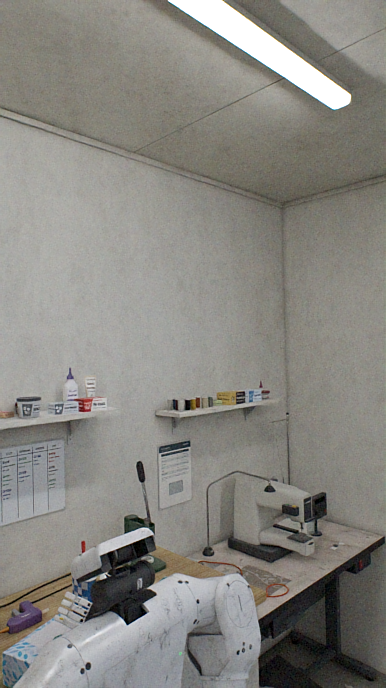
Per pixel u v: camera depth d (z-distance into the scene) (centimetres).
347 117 193.7
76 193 203.2
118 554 82.7
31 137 189.6
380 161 241.0
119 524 214.3
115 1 126.5
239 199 278.9
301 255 299.1
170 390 237.6
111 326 214.0
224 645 91.6
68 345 198.8
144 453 225.2
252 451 281.4
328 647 275.4
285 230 307.3
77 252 202.8
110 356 213.2
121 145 215.3
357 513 274.2
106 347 211.8
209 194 261.1
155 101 177.9
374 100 180.7
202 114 188.5
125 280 220.0
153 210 232.9
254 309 286.1
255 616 96.7
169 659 82.7
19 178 185.8
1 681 131.5
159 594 87.2
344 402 279.4
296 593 202.4
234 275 274.0
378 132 208.0
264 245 294.6
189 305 248.3
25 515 183.6
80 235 204.1
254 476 229.8
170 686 82.0
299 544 228.4
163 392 234.4
